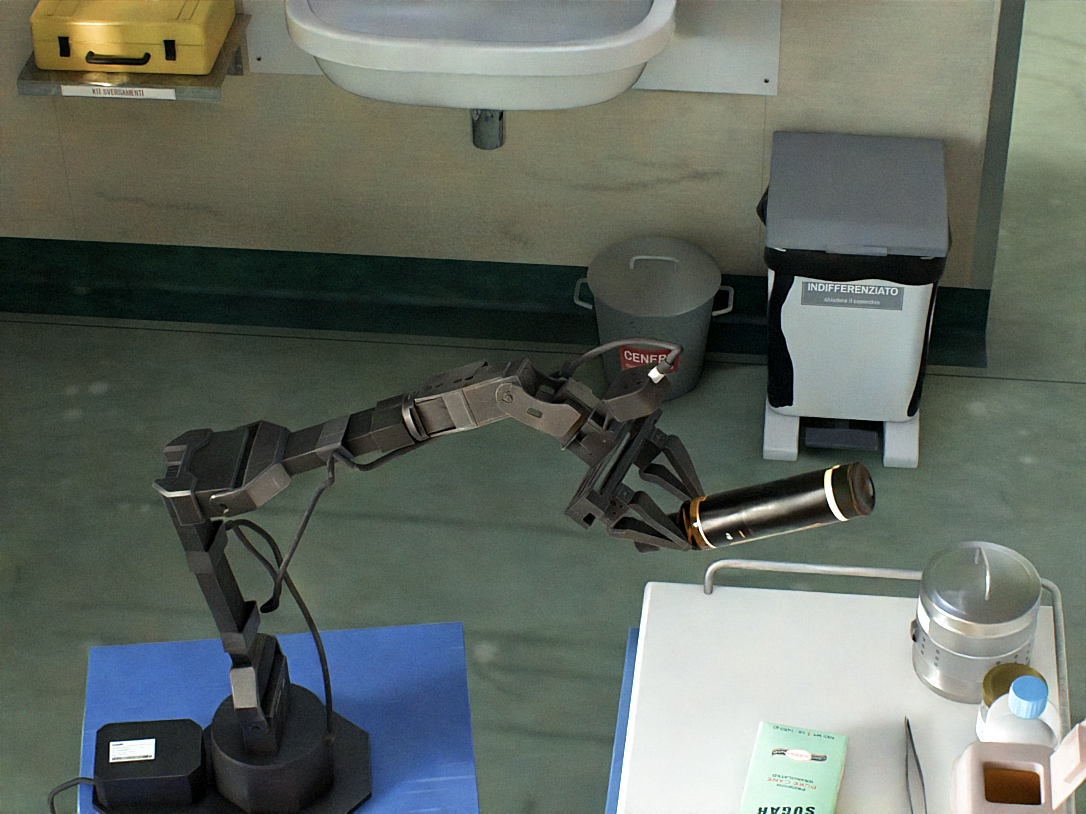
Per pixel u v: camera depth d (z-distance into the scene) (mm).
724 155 4121
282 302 4420
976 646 2338
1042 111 4897
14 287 4479
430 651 2617
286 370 4258
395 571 3834
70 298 4446
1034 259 4479
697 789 2314
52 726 3572
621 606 3758
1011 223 4575
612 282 4069
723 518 2080
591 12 3793
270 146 4227
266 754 2390
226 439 2220
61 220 4392
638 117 4093
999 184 4085
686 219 4218
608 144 4136
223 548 2286
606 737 3535
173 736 2449
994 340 4282
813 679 2429
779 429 4039
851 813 2284
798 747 2294
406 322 4362
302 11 3592
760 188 4155
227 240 4374
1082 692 3580
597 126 4115
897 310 3870
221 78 3882
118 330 4364
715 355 4265
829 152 3968
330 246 4354
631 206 4214
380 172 4234
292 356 4290
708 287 4059
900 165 3930
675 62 4007
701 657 2459
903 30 3916
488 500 3967
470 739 2511
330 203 4291
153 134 4241
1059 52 5087
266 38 4076
